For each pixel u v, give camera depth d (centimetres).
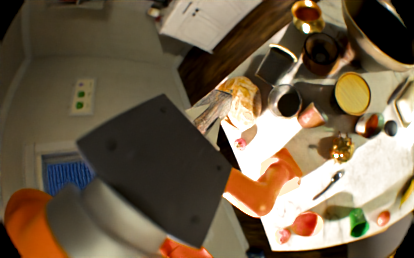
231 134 58.7
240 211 162.4
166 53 203.0
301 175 36.5
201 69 196.6
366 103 13.7
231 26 141.6
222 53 163.3
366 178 18.1
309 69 29.8
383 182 11.9
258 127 48.9
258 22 116.6
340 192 25.2
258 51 44.3
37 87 56.7
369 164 17.9
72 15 54.1
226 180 10.6
